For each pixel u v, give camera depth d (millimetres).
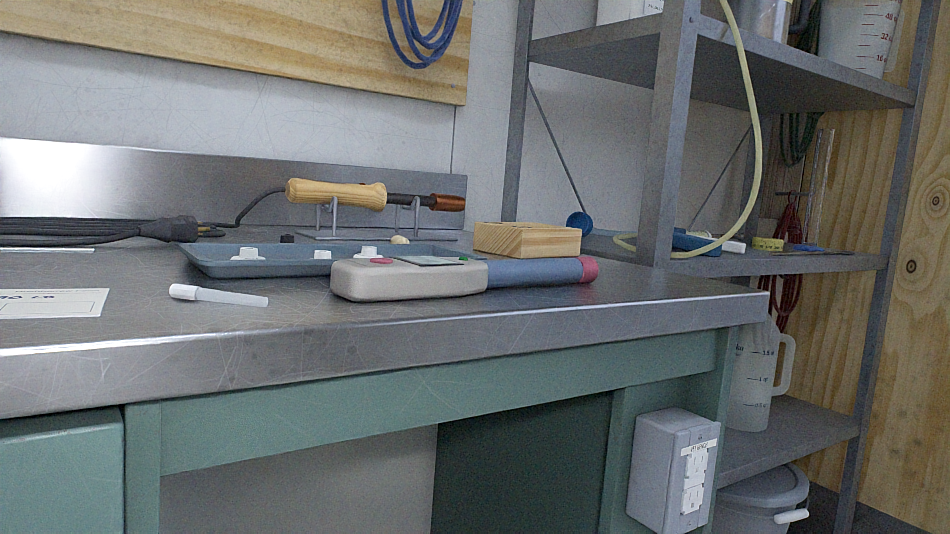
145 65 816
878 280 1347
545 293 534
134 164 813
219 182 877
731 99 1362
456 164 1117
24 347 287
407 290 453
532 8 1105
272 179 919
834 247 1738
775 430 1271
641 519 656
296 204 946
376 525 1118
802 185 1809
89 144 782
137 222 776
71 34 749
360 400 431
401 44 998
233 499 958
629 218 1405
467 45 1069
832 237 1742
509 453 985
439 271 467
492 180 1168
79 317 342
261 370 351
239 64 863
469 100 1112
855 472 1366
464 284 482
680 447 619
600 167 1327
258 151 915
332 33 931
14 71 739
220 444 379
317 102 955
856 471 1368
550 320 476
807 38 1563
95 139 797
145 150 818
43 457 300
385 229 1018
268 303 412
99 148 788
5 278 426
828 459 1759
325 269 527
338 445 1049
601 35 936
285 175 929
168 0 802
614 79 1230
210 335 333
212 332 335
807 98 1274
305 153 956
